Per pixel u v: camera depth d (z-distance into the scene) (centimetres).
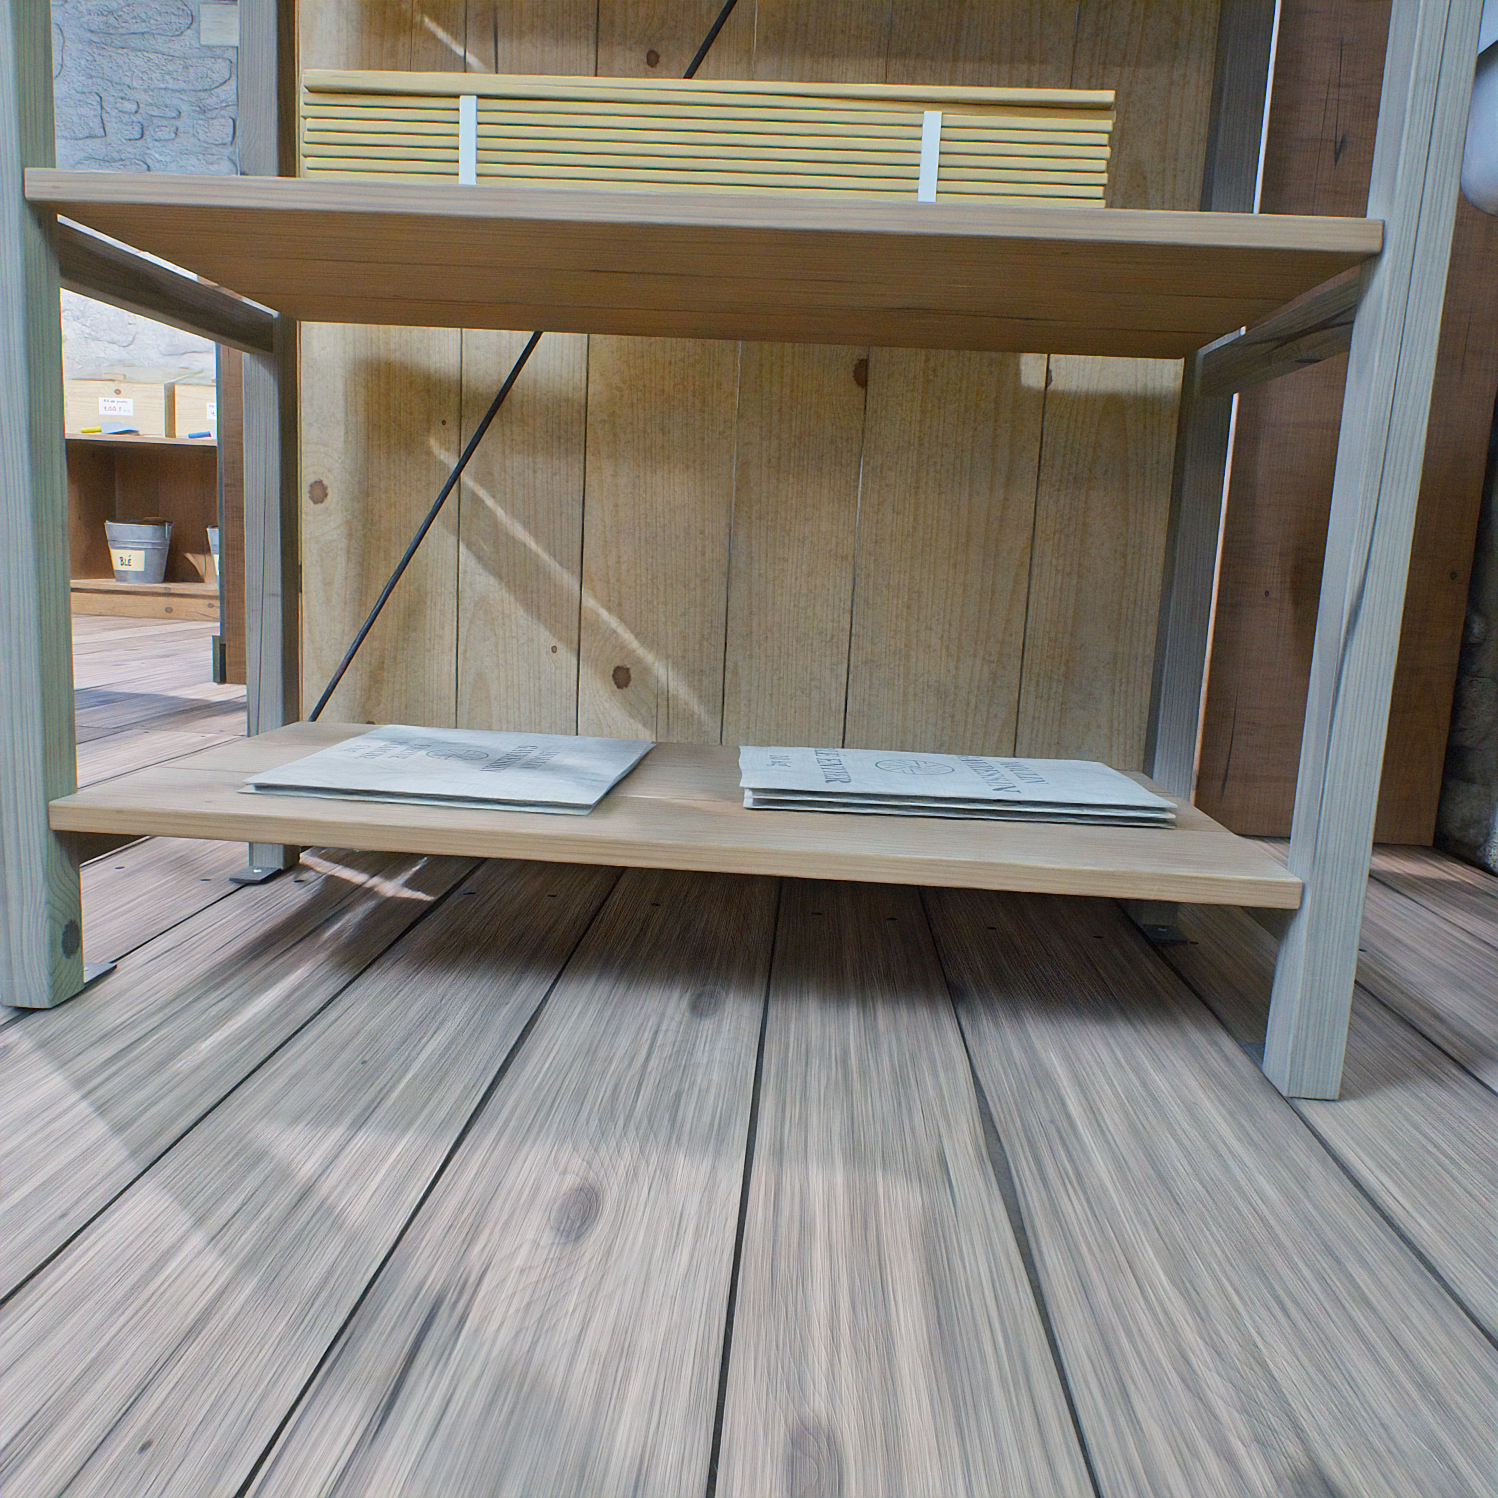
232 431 277.0
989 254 85.4
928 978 110.5
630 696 138.8
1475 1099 90.4
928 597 135.3
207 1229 65.4
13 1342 55.8
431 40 129.4
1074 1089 88.5
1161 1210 72.3
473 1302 60.3
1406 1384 57.8
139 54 471.0
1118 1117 84.3
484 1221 67.5
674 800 102.3
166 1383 53.6
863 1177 74.6
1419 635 171.4
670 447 134.4
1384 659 83.5
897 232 81.3
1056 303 100.3
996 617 135.2
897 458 133.2
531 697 139.5
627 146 85.4
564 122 85.4
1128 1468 51.5
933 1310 61.8
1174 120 126.5
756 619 136.7
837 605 136.0
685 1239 66.7
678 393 133.5
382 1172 72.2
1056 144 84.1
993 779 104.3
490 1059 88.8
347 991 100.6
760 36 127.6
